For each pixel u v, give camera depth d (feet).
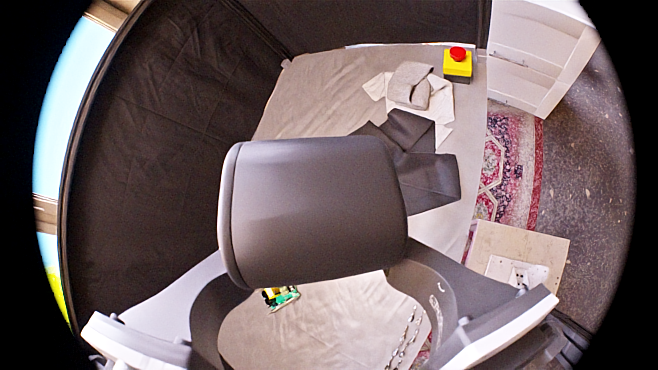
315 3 1.430
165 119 1.377
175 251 1.686
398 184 0.238
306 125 1.942
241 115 2.085
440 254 0.254
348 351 1.249
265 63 2.160
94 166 0.882
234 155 0.223
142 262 1.336
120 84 0.924
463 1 0.939
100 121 0.860
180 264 1.732
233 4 1.412
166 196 1.537
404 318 1.151
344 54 1.950
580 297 1.584
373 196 0.222
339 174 0.228
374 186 0.228
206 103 1.693
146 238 1.391
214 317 0.198
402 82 1.406
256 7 1.547
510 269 1.571
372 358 1.155
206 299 0.190
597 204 1.782
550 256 1.362
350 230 0.205
